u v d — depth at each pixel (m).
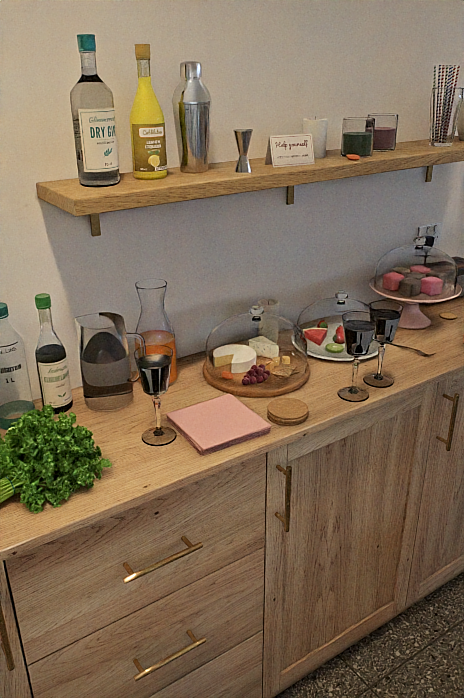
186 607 1.325
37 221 1.318
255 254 1.679
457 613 1.962
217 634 1.418
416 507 1.728
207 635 1.399
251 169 1.407
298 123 1.610
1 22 1.154
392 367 1.581
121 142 1.362
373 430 1.500
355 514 1.582
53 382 1.353
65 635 1.159
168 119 1.405
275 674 1.615
